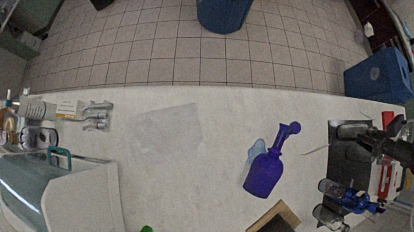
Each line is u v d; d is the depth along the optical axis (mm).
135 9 1438
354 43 1532
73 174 199
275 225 338
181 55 1372
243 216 373
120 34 1389
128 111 399
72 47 1361
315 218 373
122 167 379
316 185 389
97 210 243
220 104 409
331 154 399
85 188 222
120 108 399
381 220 265
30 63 1319
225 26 1260
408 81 598
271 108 413
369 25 1207
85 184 225
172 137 394
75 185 195
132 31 1396
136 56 1359
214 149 395
